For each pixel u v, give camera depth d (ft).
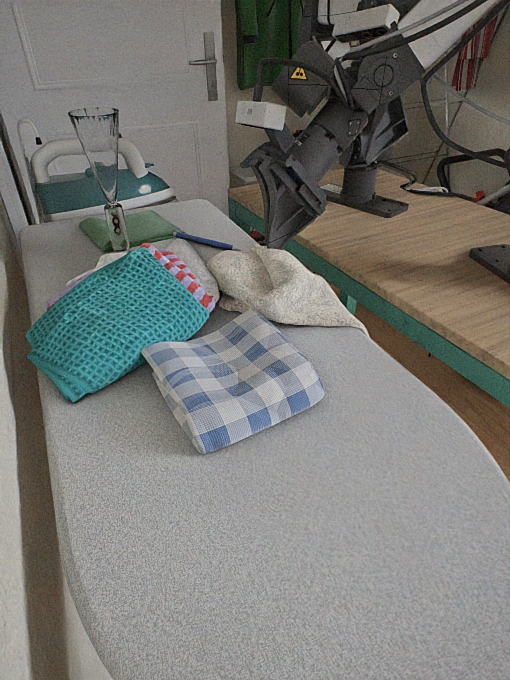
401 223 2.794
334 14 2.807
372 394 1.595
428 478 1.309
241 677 0.933
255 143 7.288
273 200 1.972
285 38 6.344
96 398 1.608
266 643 0.981
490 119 6.990
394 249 2.500
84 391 1.584
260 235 7.582
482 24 1.609
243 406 1.419
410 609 1.030
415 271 2.289
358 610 1.030
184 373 1.546
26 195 5.932
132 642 0.988
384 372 1.689
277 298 1.851
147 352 1.677
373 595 1.055
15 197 5.871
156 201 3.359
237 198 3.294
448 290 2.130
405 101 8.007
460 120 7.460
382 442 1.419
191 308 1.798
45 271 2.408
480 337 1.825
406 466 1.344
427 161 8.279
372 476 1.317
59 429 1.492
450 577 1.085
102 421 1.517
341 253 2.475
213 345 1.749
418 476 1.315
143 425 1.498
